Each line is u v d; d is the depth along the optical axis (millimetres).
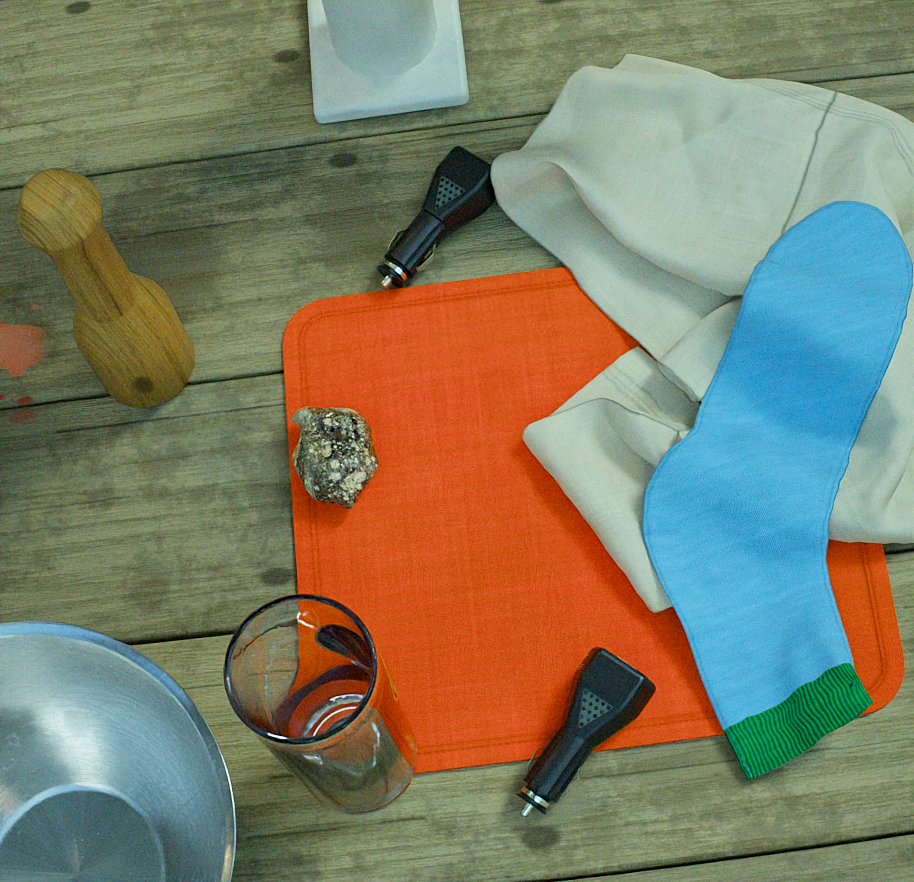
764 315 781
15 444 842
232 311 860
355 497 800
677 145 863
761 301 781
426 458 817
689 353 806
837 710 731
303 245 872
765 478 772
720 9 908
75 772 767
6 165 908
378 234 870
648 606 773
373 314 850
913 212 839
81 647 716
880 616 768
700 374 803
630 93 874
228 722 778
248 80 915
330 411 809
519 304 845
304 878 747
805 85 880
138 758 756
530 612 783
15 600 810
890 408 778
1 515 828
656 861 737
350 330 847
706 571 775
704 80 865
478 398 827
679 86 866
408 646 782
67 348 861
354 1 837
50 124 916
